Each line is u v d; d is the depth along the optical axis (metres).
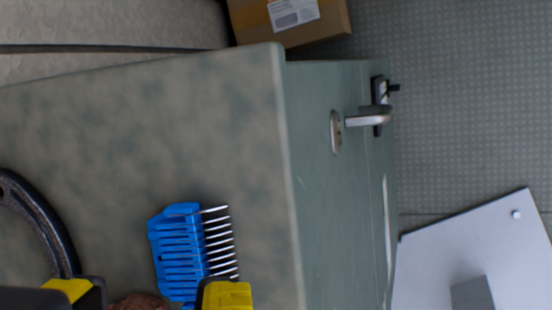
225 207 0.206
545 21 0.926
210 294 0.145
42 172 0.240
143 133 0.211
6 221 0.261
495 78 0.992
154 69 0.201
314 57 1.120
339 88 0.350
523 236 1.039
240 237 0.207
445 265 1.122
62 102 0.224
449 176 1.079
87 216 0.236
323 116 0.288
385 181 0.734
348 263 0.355
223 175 0.202
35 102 0.230
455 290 1.098
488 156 1.037
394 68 1.062
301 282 0.203
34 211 0.236
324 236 0.275
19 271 0.268
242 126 0.193
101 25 0.652
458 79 1.020
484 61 0.991
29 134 0.237
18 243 0.262
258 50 0.182
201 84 0.195
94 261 0.243
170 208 0.202
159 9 0.804
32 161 0.241
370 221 0.511
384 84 0.648
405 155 1.102
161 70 0.200
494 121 1.015
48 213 0.237
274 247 0.202
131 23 0.722
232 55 0.187
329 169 0.300
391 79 1.070
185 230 0.201
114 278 0.241
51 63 0.558
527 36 0.947
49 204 0.242
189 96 0.198
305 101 0.244
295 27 0.991
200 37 0.952
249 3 1.013
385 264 0.669
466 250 1.094
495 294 1.095
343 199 0.347
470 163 1.055
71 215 0.240
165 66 0.199
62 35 0.577
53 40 0.562
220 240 0.206
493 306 0.948
